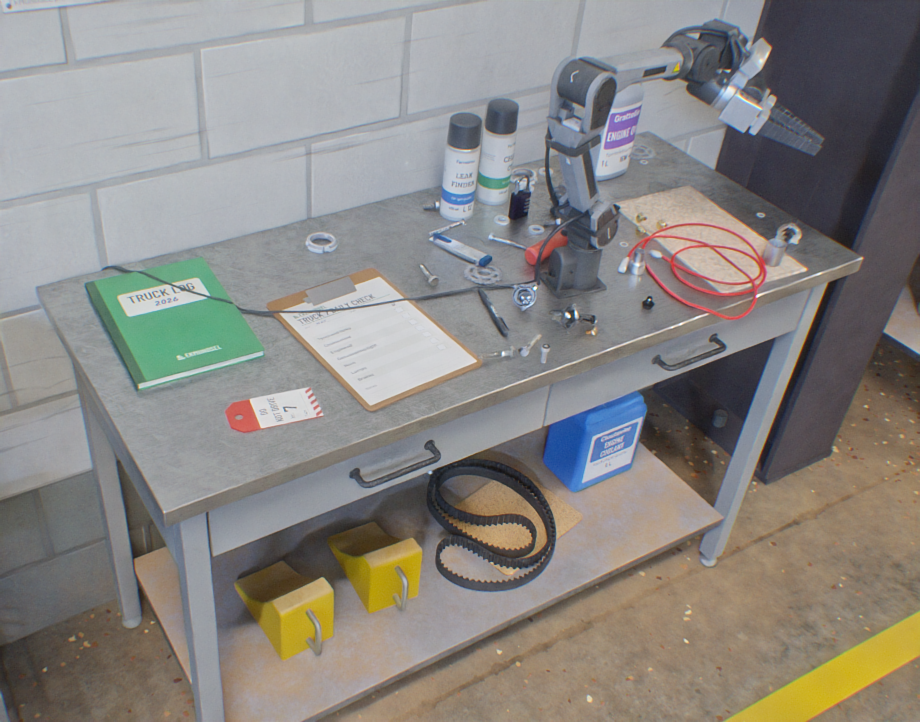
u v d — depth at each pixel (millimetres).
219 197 1894
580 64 1565
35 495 2079
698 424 2938
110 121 1702
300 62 1822
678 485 2507
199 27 1690
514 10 2003
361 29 1849
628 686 2273
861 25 2296
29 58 1580
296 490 1561
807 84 2450
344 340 1700
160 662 2259
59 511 2135
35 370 1904
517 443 2593
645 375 1889
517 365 1678
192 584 1557
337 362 1654
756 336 2014
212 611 1621
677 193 2138
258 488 1464
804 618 2445
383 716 2183
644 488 2493
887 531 2676
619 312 1808
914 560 2605
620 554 2326
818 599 2491
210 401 1572
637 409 2393
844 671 2338
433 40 1944
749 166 2646
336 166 1992
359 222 2000
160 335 1669
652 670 2308
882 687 2314
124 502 2215
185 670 2038
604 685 2271
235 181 1892
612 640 2364
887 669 2350
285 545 2296
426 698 2221
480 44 2006
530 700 2232
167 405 1560
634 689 2268
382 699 2214
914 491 2794
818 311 2609
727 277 1903
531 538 2343
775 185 2609
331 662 2067
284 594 2024
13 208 1704
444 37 1953
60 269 1811
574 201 1731
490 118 1972
